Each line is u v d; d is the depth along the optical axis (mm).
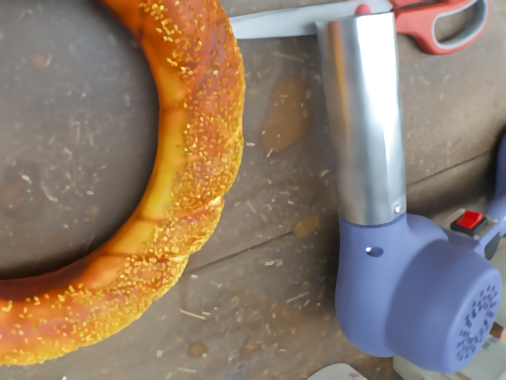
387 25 165
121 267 159
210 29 139
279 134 210
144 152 176
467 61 275
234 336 245
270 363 273
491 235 243
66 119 154
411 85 251
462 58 270
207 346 237
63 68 147
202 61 142
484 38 278
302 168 226
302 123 216
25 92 143
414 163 279
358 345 234
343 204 206
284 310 261
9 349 138
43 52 141
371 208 196
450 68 266
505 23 287
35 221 161
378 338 222
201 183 160
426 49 235
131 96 165
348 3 196
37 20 136
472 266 201
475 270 199
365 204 196
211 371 247
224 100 152
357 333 226
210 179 160
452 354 197
